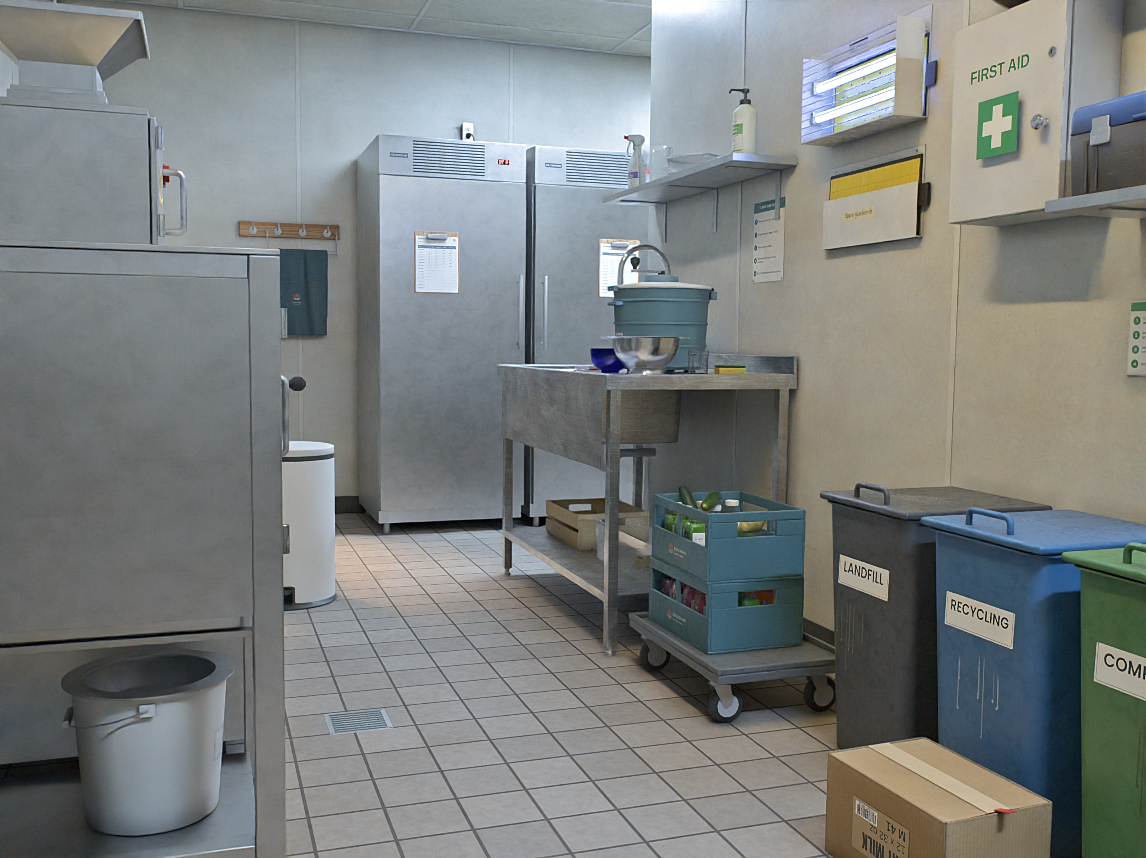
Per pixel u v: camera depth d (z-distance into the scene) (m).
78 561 1.709
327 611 3.977
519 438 4.294
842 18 3.302
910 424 3.017
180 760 1.942
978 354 2.748
